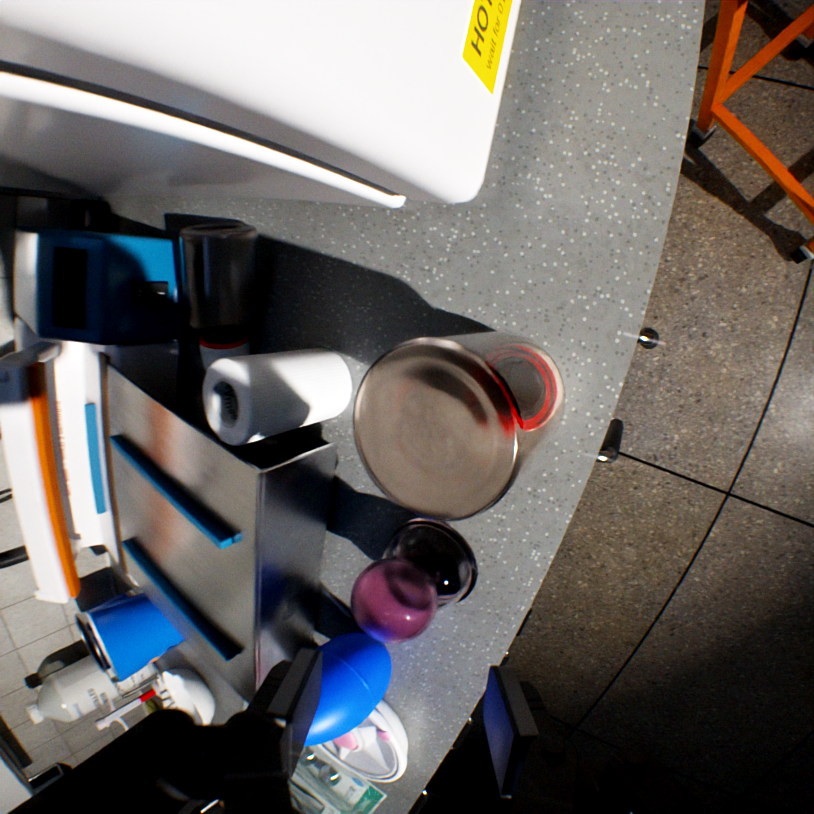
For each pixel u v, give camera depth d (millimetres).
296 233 254
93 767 52
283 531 224
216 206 297
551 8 152
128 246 257
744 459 816
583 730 1109
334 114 83
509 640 214
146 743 63
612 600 1027
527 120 170
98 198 432
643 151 147
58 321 249
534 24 158
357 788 328
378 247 224
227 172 150
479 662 227
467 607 226
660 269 869
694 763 906
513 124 174
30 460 249
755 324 770
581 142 160
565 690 1132
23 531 262
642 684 993
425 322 215
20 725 473
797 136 640
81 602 566
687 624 916
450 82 109
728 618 854
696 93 741
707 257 807
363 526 259
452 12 97
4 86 55
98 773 51
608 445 265
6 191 340
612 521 1009
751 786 799
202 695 438
